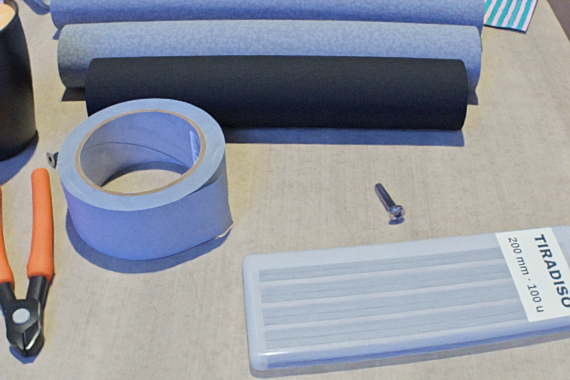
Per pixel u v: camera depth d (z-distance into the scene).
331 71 0.494
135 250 0.423
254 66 0.497
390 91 0.491
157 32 0.536
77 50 0.534
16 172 0.492
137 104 0.475
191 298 0.409
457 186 0.479
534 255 0.411
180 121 0.466
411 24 0.542
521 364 0.370
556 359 0.371
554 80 0.578
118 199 0.406
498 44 0.619
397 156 0.502
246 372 0.371
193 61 0.501
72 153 0.437
